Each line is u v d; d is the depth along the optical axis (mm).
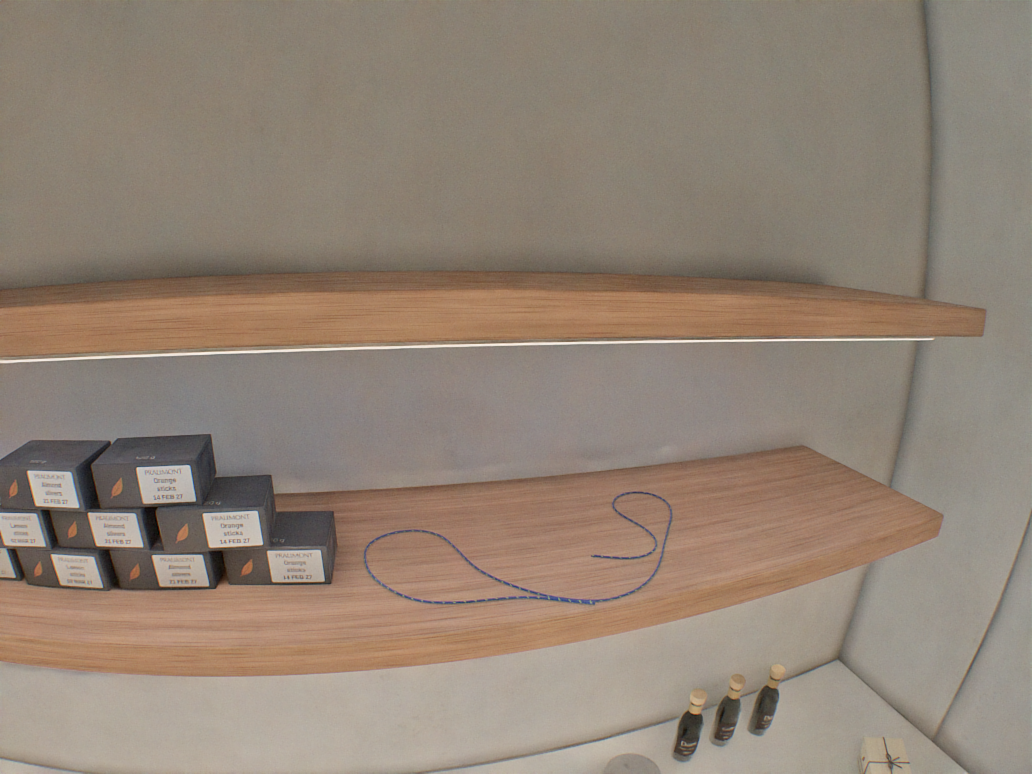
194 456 486
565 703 976
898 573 1058
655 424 878
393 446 771
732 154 810
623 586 552
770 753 944
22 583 437
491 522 691
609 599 527
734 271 856
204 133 611
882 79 862
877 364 1000
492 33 677
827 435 999
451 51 670
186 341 361
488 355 779
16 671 668
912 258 972
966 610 862
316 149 656
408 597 521
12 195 546
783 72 803
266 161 642
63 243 585
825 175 868
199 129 607
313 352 713
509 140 718
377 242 704
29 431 617
